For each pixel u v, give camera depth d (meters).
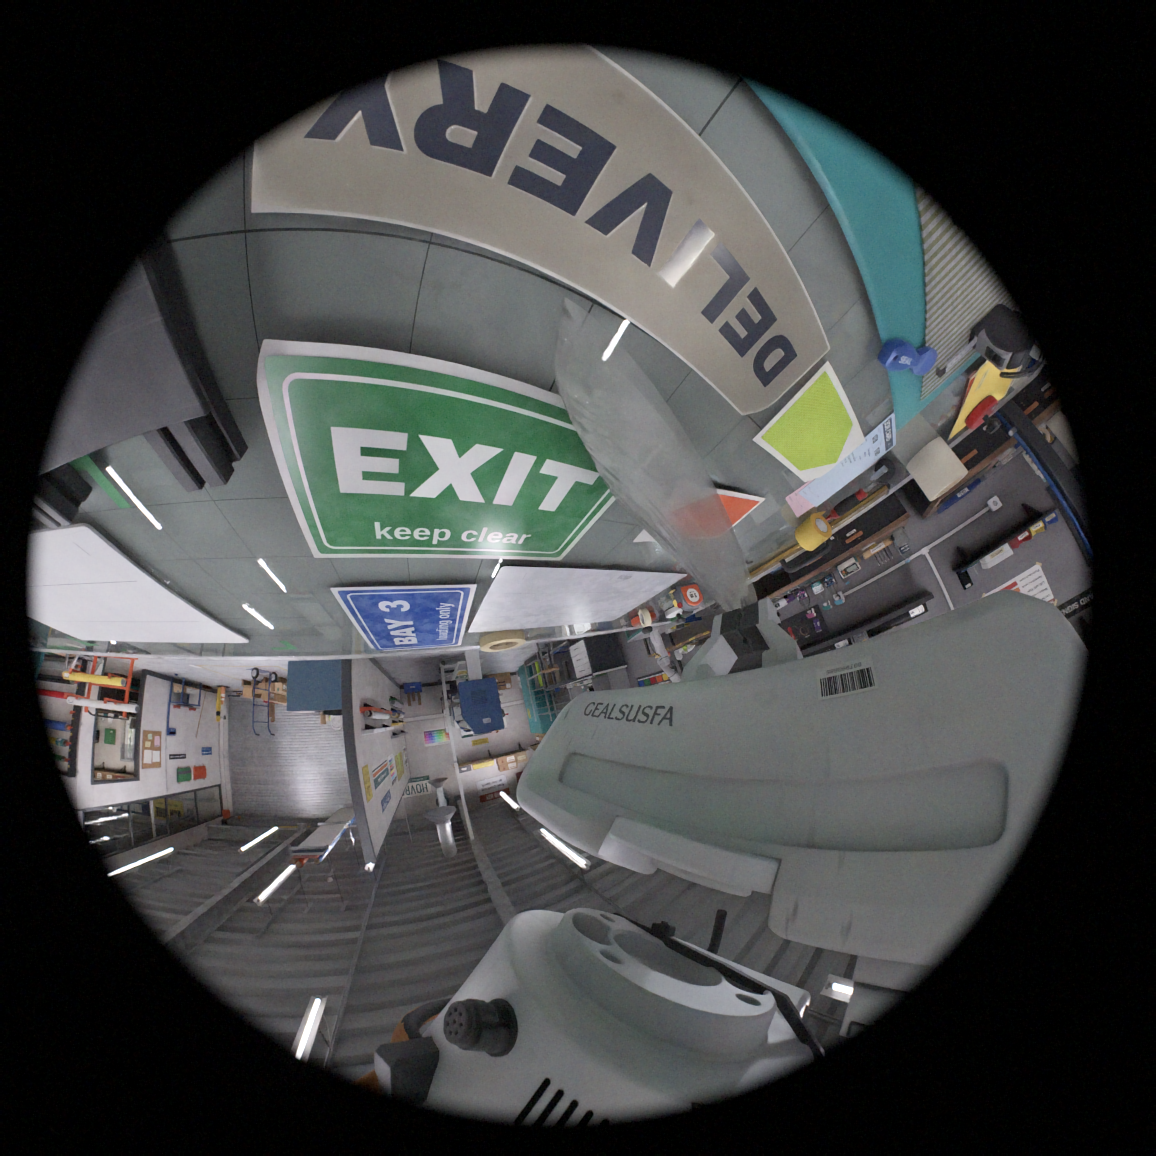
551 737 0.132
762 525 0.470
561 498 0.265
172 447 0.056
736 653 0.114
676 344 0.133
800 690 0.057
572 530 0.325
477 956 1.253
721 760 0.062
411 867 2.962
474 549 0.304
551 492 0.252
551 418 0.177
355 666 2.624
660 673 3.556
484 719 3.025
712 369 0.150
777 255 0.069
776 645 0.082
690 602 0.635
